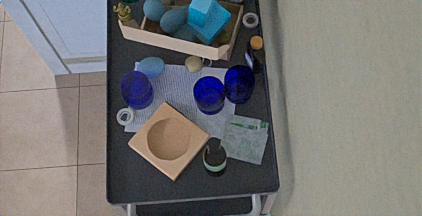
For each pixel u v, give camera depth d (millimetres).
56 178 2251
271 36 1651
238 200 1696
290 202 1487
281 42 1435
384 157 625
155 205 1693
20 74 2425
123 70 1487
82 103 2370
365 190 717
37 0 1862
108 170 1368
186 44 1286
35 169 2266
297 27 1163
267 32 1753
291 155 1400
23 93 2391
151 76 1439
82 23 2033
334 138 881
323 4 890
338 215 892
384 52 598
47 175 2256
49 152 2292
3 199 2222
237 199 1697
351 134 769
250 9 1550
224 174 1378
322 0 896
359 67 703
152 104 1449
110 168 1386
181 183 1371
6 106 2370
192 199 1339
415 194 535
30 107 2367
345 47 767
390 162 605
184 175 1378
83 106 2365
